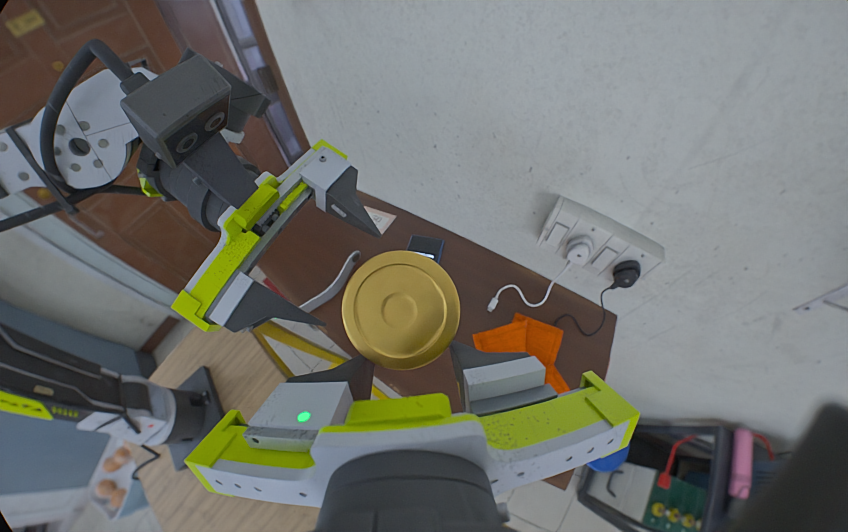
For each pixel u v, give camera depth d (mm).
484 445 55
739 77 88
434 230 510
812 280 113
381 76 299
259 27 305
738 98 98
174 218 846
